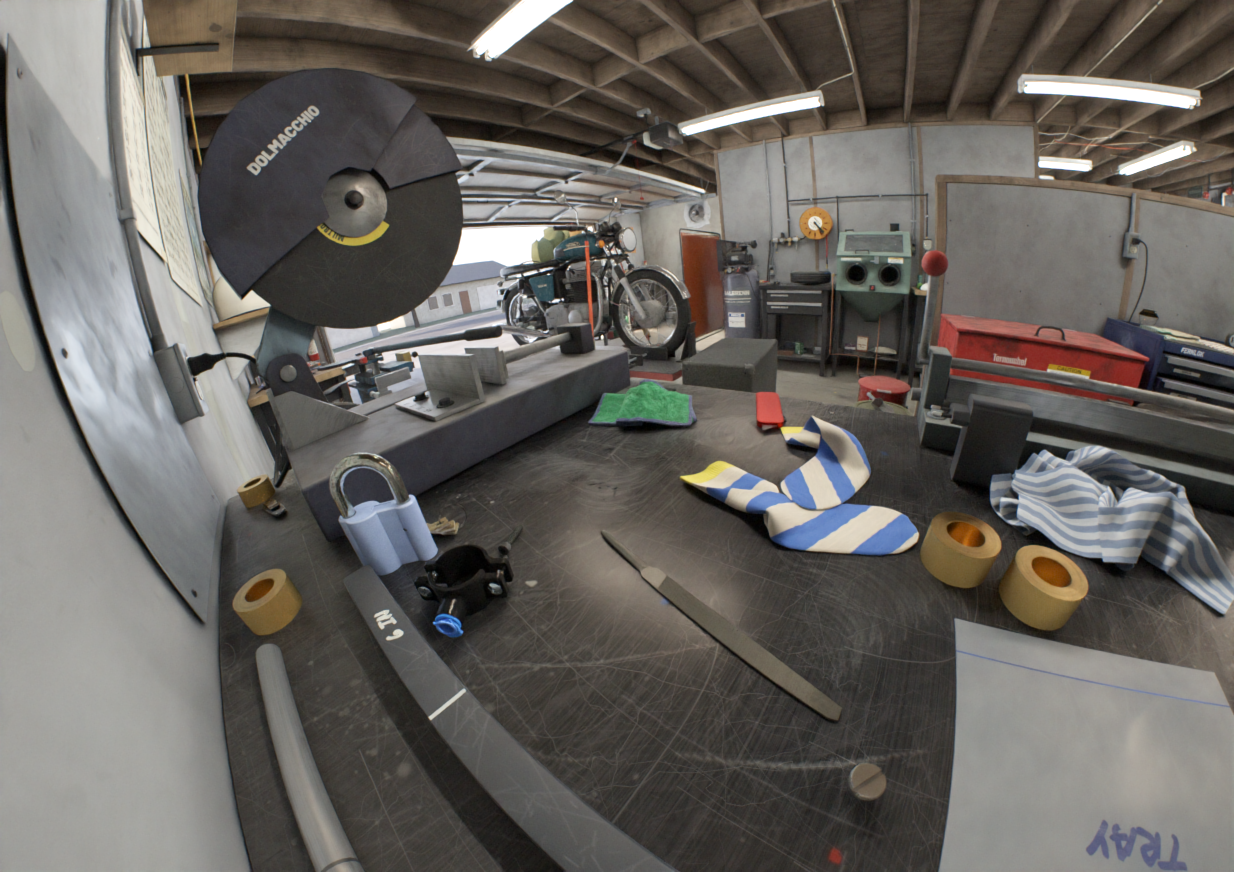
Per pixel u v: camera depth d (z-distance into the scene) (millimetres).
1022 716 97
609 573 258
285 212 316
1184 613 78
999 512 222
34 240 76
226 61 374
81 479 111
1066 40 681
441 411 405
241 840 84
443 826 110
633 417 482
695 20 1422
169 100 575
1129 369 612
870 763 102
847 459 335
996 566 182
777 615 201
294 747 123
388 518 268
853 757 116
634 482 368
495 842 105
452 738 132
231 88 1016
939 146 2150
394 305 472
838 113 2574
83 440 123
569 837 94
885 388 1786
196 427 424
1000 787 77
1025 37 836
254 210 288
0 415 55
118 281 211
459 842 104
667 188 4257
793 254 3532
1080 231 795
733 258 3555
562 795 109
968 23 946
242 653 190
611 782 129
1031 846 50
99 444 134
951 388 336
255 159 269
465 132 2503
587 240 2473
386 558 271
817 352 3489
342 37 1086
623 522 311
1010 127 1656
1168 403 163
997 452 238
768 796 112
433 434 372
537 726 158
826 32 1418
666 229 7057
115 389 175
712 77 2151
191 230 882
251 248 299
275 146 281
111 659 82
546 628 218
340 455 338
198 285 868
